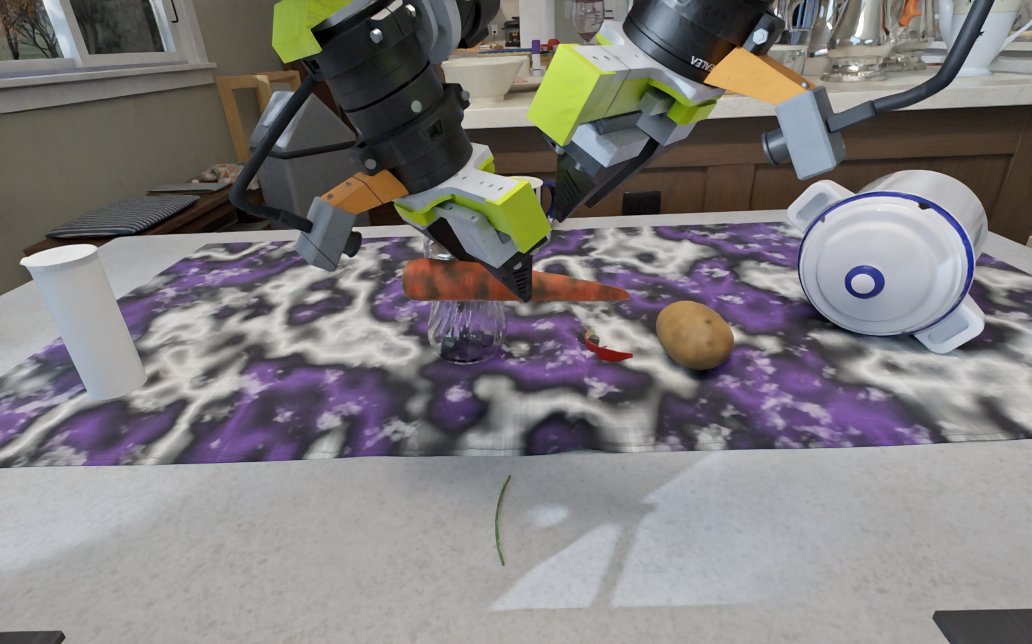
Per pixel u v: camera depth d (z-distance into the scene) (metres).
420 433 0.456
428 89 0.309
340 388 0.522
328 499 0.396
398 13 0.276
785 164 1.014
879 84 1.007
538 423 0.459
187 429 0.475
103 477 0.427
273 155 2.443
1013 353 0.524
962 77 1.054
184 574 0.344
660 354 0.550
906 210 0.491
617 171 0.298
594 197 0.356
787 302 0.641
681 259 0.776
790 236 0.841
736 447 0.424
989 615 0.250
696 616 0.305
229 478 0.420
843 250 0.521
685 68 0.260
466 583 0.330
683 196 1.045
